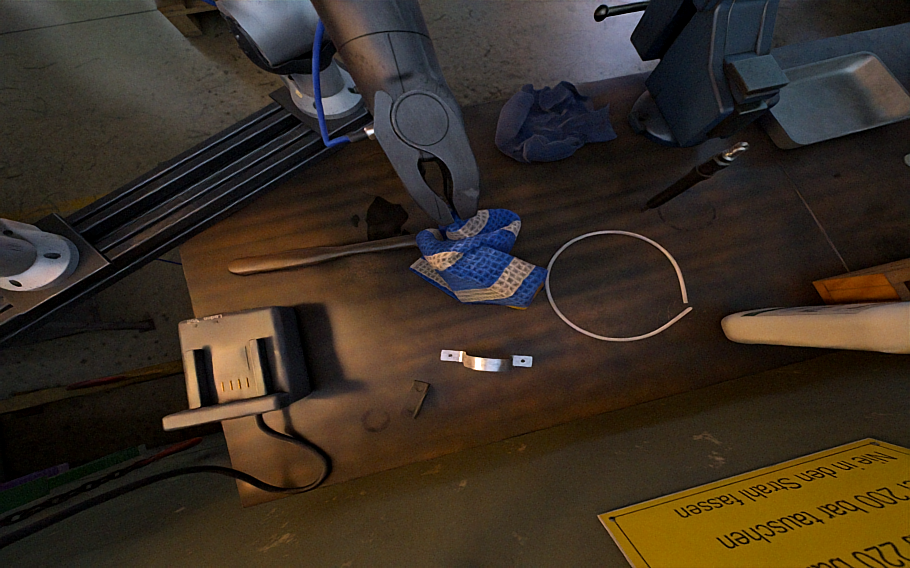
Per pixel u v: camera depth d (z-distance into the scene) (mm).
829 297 415
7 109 1413
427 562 255
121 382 1045
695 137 416
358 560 277
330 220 429
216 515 441
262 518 399
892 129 479
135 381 1047
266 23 287
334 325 402
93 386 976
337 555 291
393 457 374
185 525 432
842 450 268
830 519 205
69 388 896
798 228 444
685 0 364
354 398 386
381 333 401
